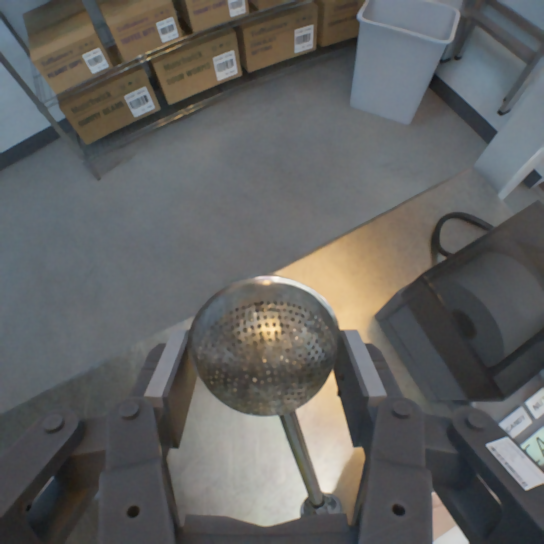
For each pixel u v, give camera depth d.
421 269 0.360
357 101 1.578
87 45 1.016
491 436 0.069
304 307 0.097
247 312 0.093
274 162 1.527
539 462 0.210
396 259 0.366
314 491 0.142
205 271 1.349
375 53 1.285
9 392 1.201
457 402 0.250
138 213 1.470
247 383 0.090
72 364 1.235
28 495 0.056
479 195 0.391
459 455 0.071
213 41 1.315
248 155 1.551
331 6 1.404
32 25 1.059
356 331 0.115
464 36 1.275
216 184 1.500
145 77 1.308
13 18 1.129
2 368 1.239
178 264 1.366
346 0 1.405
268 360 0.089
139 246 1.408
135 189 1.520
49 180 1.586
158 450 0.067
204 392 0.326
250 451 0.303
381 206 1.414
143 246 1.407
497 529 0.058
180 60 1.321
